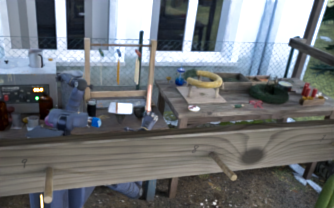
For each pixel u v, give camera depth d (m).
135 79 2.525
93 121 2.157
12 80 2.074
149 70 2.490
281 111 2.505
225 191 2.799
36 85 2.129
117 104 2.310
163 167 0.429
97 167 0.398
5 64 2.158
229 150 0.449
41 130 1.349
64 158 0.379
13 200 2.454
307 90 2.710
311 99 2.609
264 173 3.095
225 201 2.685
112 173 0.409
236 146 0.449
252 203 2.697
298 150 0.491
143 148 0.405
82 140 0.380
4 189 0.375
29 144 0.362
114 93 2.517
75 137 0.384
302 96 2.789
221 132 0.432
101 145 0.385
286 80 3.106
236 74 2.956
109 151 0.392
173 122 3.365
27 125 2.090
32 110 2.206
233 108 2.423
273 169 3.170
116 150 0.395
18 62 2.244
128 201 2.570
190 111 2.303
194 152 0.432
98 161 0.395
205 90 2.655
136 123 2.268
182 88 2.643
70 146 0.374
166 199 2.635
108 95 2.510
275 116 2.568
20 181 0.376
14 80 2.075
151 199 2.594
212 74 2.580
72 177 0.395
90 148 0.383
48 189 0.334
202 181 2.890
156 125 2.271
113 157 0.398
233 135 0.438
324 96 2.843
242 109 2.423
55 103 2.230
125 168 0.412
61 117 1.464
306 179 3.053
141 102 2.574
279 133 0.462
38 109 2.215
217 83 2.415
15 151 0.357
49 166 0.378
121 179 0.418
